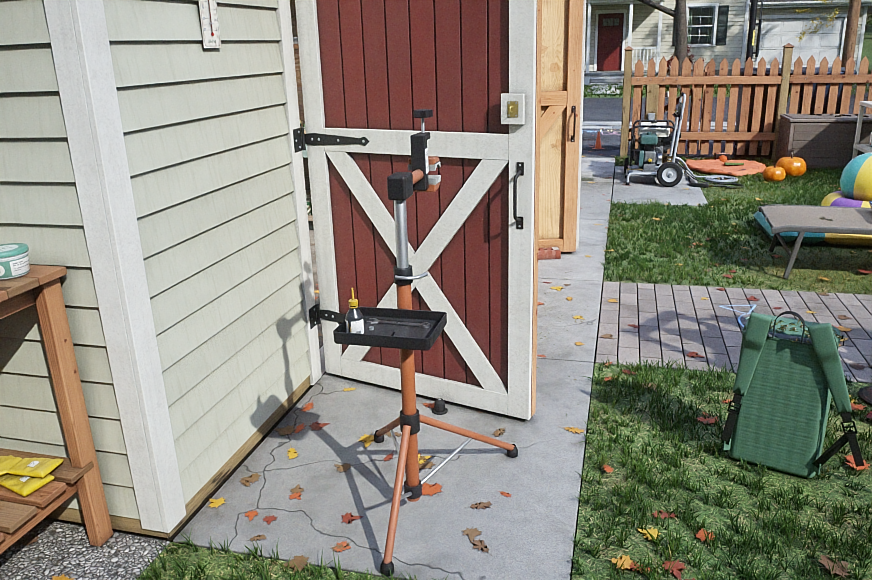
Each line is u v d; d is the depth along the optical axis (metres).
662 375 3.108
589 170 8.132
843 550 2.003
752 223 5.621
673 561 1.980
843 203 4.944
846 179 4.985
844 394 2.174
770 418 2.337
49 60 1.726
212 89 2.245
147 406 1.988
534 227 2.505
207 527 2.187
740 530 2.085
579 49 4.485
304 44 2.726
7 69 1.761
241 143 2.420
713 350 3.334
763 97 8.513
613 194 6.814
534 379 2.716
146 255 1.959
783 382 2.281
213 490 2.442
